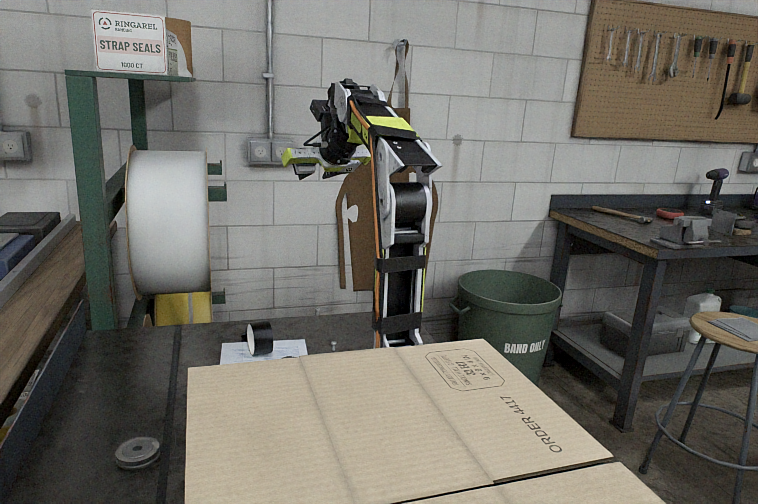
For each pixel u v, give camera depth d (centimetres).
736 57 291.9
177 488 75.7
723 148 310.7
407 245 81.4
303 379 55.2
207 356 112.3
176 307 190.3
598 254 306.0
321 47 230.2
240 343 118.7
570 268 303.0
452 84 252.0
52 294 144.0
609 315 277.1
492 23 249.2
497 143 267.5
